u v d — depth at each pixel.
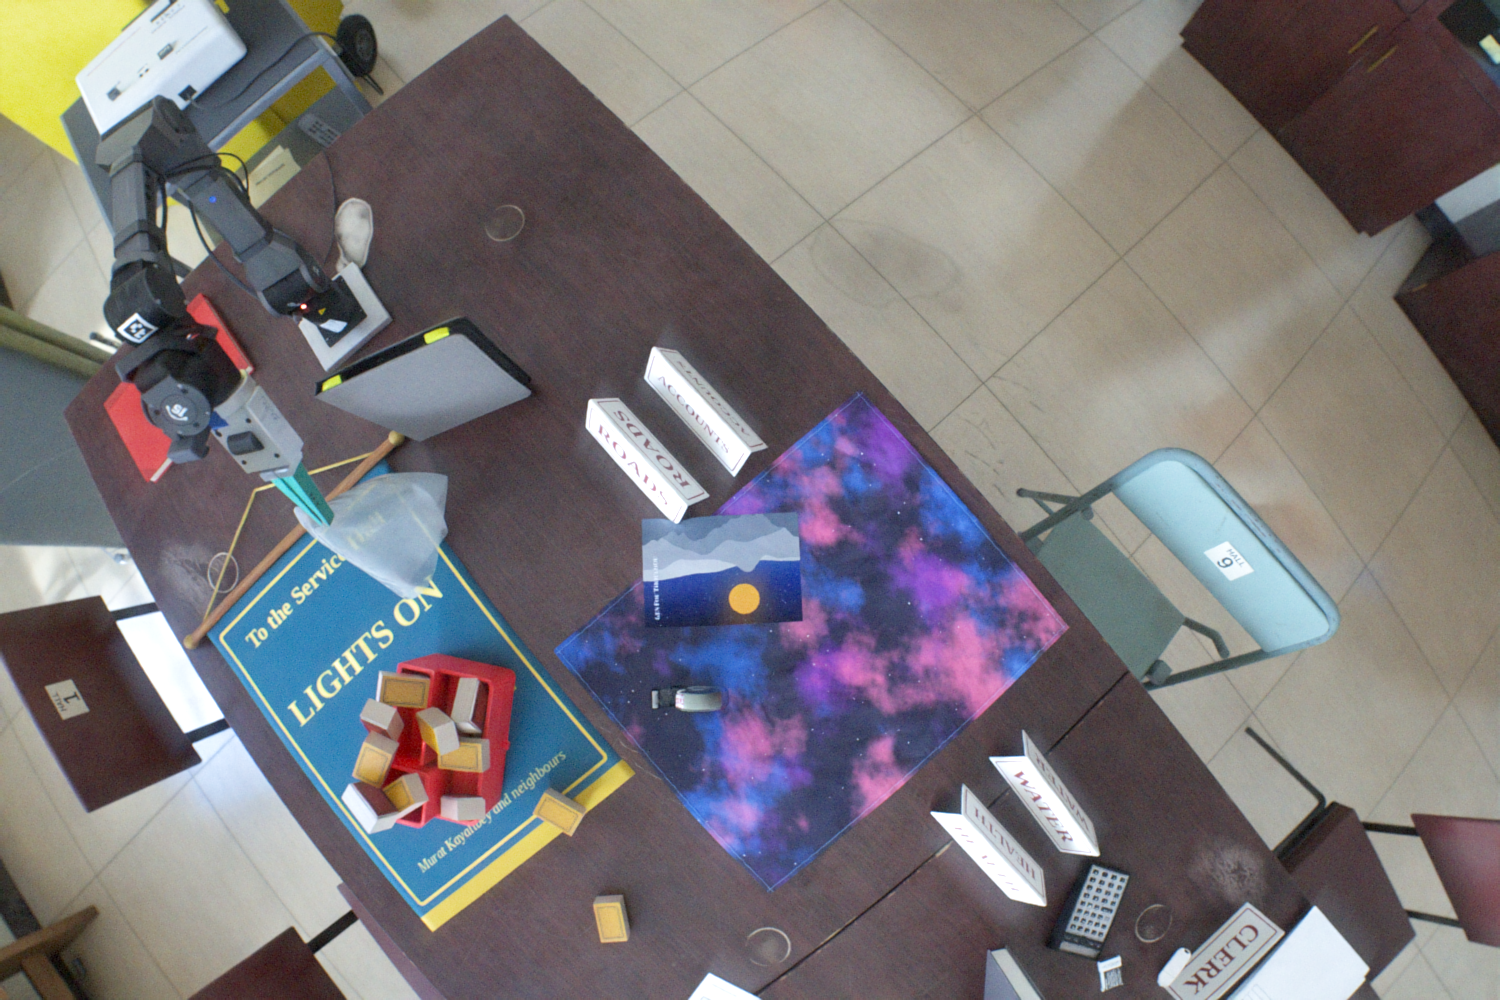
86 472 1.250
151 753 0.949
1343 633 1.663
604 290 0.982
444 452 0.951
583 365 0.967
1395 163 1.511
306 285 0.821
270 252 0.772
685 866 0.883
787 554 0.935
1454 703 1.633
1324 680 1.646
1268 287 1.790
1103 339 1.760
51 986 1.301
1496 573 1.685
